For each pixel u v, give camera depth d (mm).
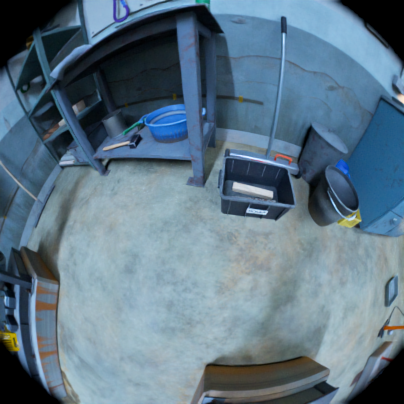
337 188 579
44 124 555
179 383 228
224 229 656
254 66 445
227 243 622
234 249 607
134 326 410
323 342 254
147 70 532
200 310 473
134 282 530
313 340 288
